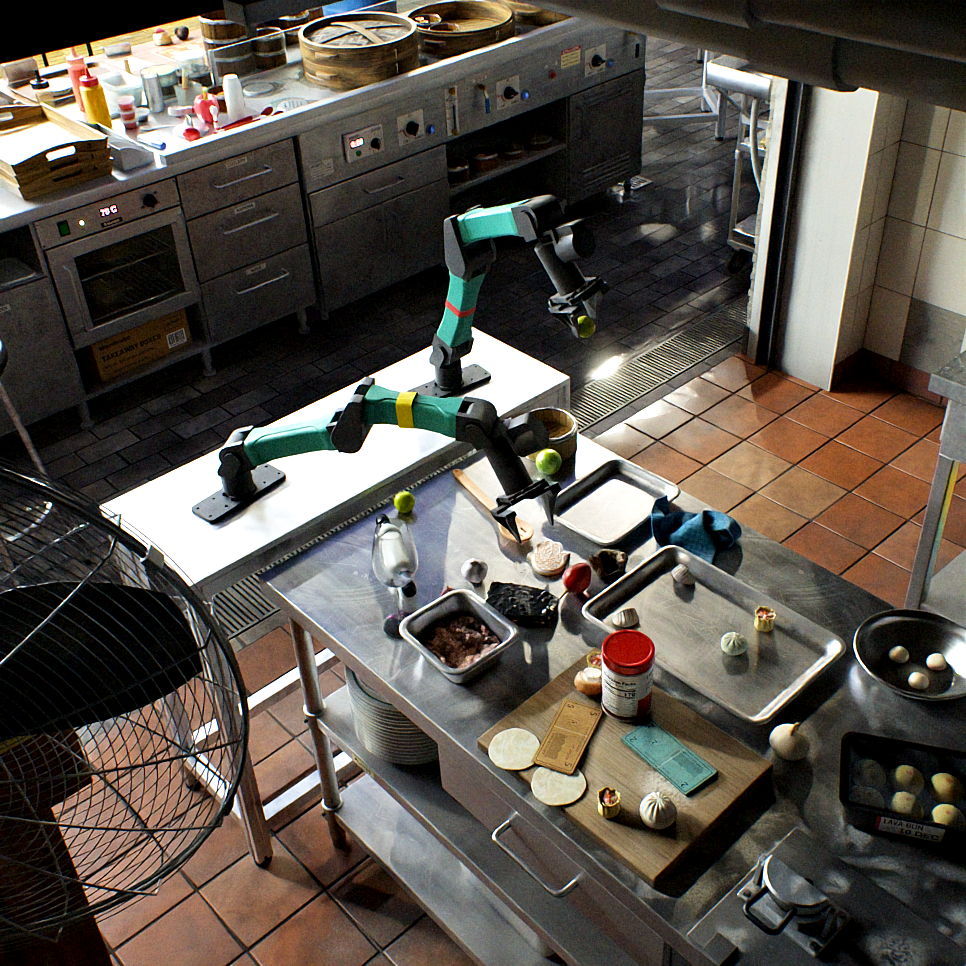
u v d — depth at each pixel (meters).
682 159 5.983
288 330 4.749
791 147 3.896
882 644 2.060
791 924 1.637
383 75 4.457
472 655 2.055
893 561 3.491
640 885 1.712
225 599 3.474
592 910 1.829
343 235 4.554
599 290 2.254
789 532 3.614
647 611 2.161
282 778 2.938
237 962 2.555
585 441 2.603
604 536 2.337
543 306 4.830
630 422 4.125
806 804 1.813
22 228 3.794
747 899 1.673
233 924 2.628
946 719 1.937
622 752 1.874
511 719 1.937
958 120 3.641
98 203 3.839
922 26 0.445
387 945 2.571
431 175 4.733
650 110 6.552
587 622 2.145
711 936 1.637
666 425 4.100
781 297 4.198
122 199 3.889
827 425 4.060
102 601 1.279
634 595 2.197
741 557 2.272
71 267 3.863
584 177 5.362
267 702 2.974
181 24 8.189
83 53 7.733
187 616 3.423
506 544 2.331
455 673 1.968
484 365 2.802
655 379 4.342
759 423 4.088
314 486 2.445
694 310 4.745
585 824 1.770
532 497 2.179
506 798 1.883
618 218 5.466
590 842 1.772
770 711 1.935
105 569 3.607
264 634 3.352
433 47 4.741
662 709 1.942
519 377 2.753
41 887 1.933
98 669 1.309
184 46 5.215
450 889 2.509
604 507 2.411
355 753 2.414
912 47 0.455
